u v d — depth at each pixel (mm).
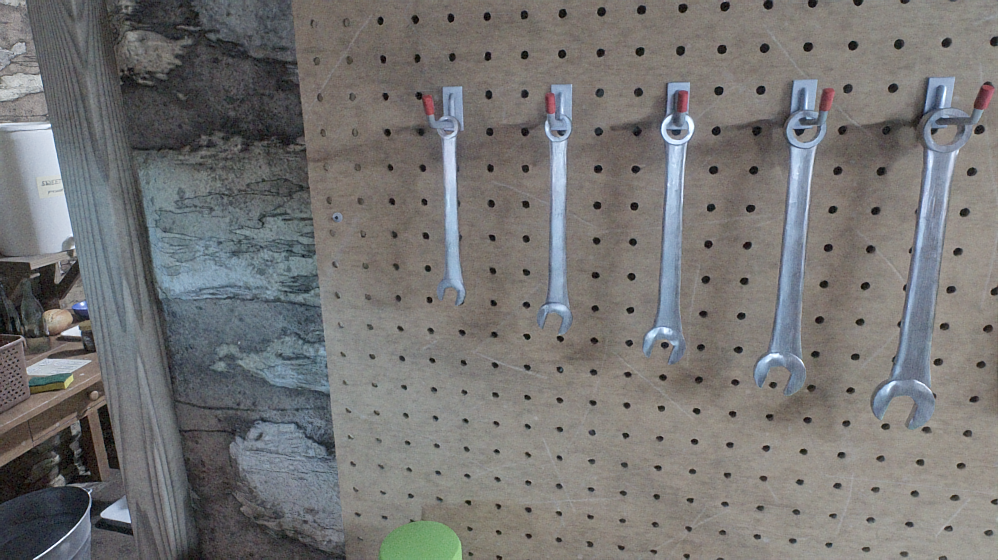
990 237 410
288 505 659
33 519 2354
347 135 481
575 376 495
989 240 410
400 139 473
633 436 498
